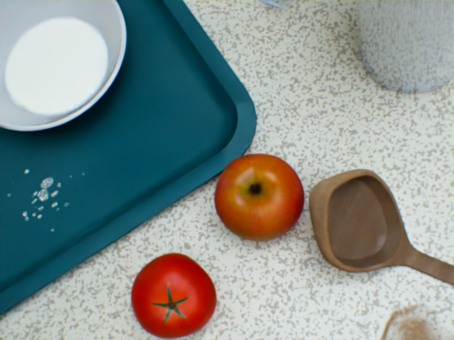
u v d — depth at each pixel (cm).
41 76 68.5
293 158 64.5
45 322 63.8
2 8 68.8
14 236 66.4
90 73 67.7
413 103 64.2
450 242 59.9
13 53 69.9
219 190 58.7
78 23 69.7
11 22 69.6
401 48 57.0
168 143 66.6
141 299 57.3
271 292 61.2
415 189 61.8
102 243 62.9
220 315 61.3
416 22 53.0
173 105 67.8
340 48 67.0
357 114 64.7
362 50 63.1
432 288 59.0
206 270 62.7
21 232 66.4
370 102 64.9
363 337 58.7
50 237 65.8
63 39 69.4
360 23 58.8
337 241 57.1
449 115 63.3
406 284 59.5
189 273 57.5
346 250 57.6
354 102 65.1
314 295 60.5
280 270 61.6
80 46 68.8
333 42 67.3
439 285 59.0
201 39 67.5
